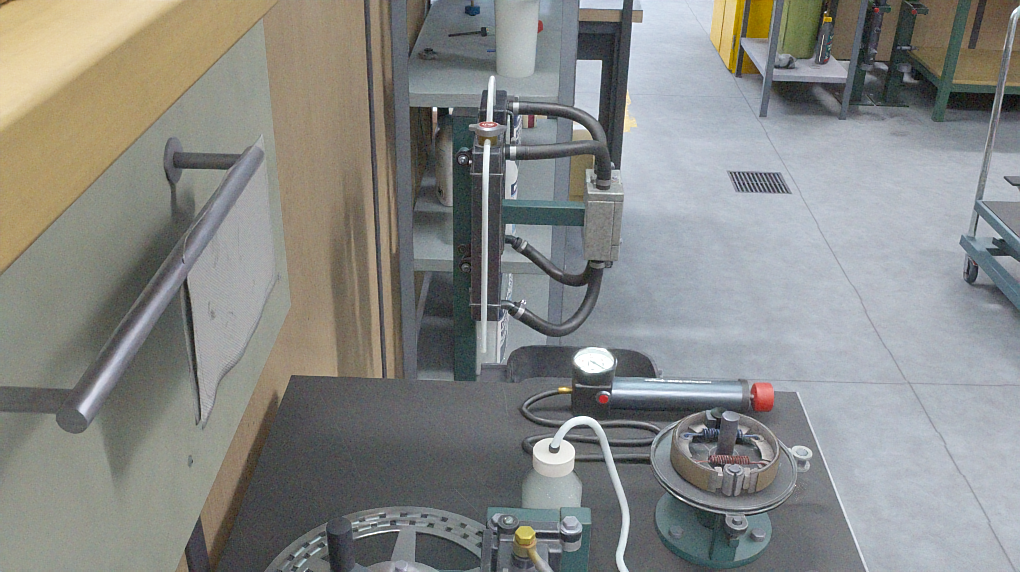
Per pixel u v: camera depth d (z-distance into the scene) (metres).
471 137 1.562
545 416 1.159
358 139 1.781
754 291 3.288
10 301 0.504
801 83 5.385
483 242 1.464
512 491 1.041
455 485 1.047
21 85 0.155
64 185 0.161
